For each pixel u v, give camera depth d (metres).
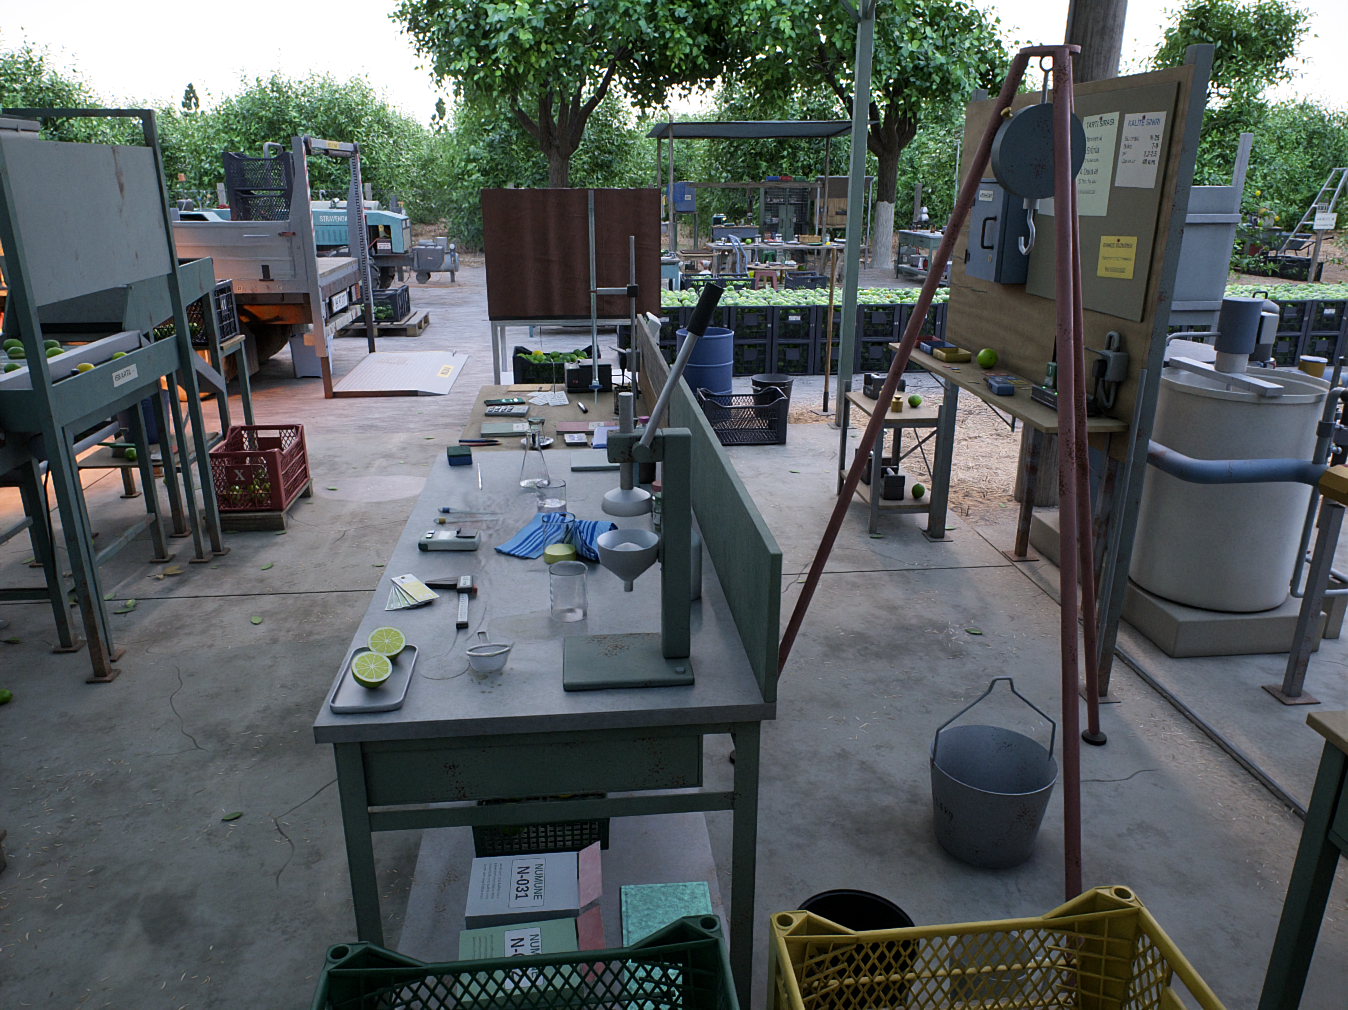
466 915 1.883
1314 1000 2.027
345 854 2.457
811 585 2.581
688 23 14.064
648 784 1.577
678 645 1.606
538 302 6.238
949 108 14.799
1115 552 3.001
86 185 3.290
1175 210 2.694
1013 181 2.063
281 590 4.007
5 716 3.077
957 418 6.824
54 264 3.070
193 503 4.221
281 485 4.647
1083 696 3.194
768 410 6.444
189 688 3.246
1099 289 3.026
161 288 4.367
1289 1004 1.583
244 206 8.043
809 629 3.671
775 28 13.844
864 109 5.930
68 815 2.604
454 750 1.522
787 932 1.327
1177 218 2.702
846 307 6.313
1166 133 2.663
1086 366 3.133
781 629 3.670
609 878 2.084
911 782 2.750
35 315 2.927
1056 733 2.991
